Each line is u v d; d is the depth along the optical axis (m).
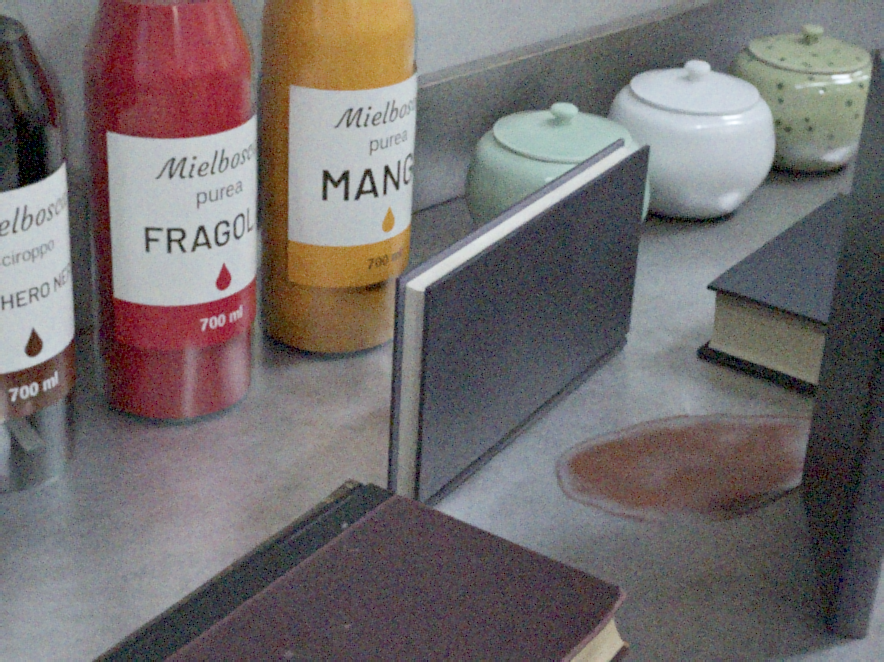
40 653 0.639
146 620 0.659
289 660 0.597
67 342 0.722
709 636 0.667
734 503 0.752
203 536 0.711
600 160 0.816
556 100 1.078
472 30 1.022
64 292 0.711
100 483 0.743
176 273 0.752
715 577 0.703
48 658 0.636
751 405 0.832
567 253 0.780
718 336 0.874
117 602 0.668
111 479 0.746
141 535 0.709
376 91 0.794
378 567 0.648
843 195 0.971
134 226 0.743
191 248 0.749
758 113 1.012
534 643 0.612
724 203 1.019
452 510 0.737
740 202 1.032
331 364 0.848
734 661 0.654
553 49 1.058
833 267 0.881
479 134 1.036
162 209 0.738
